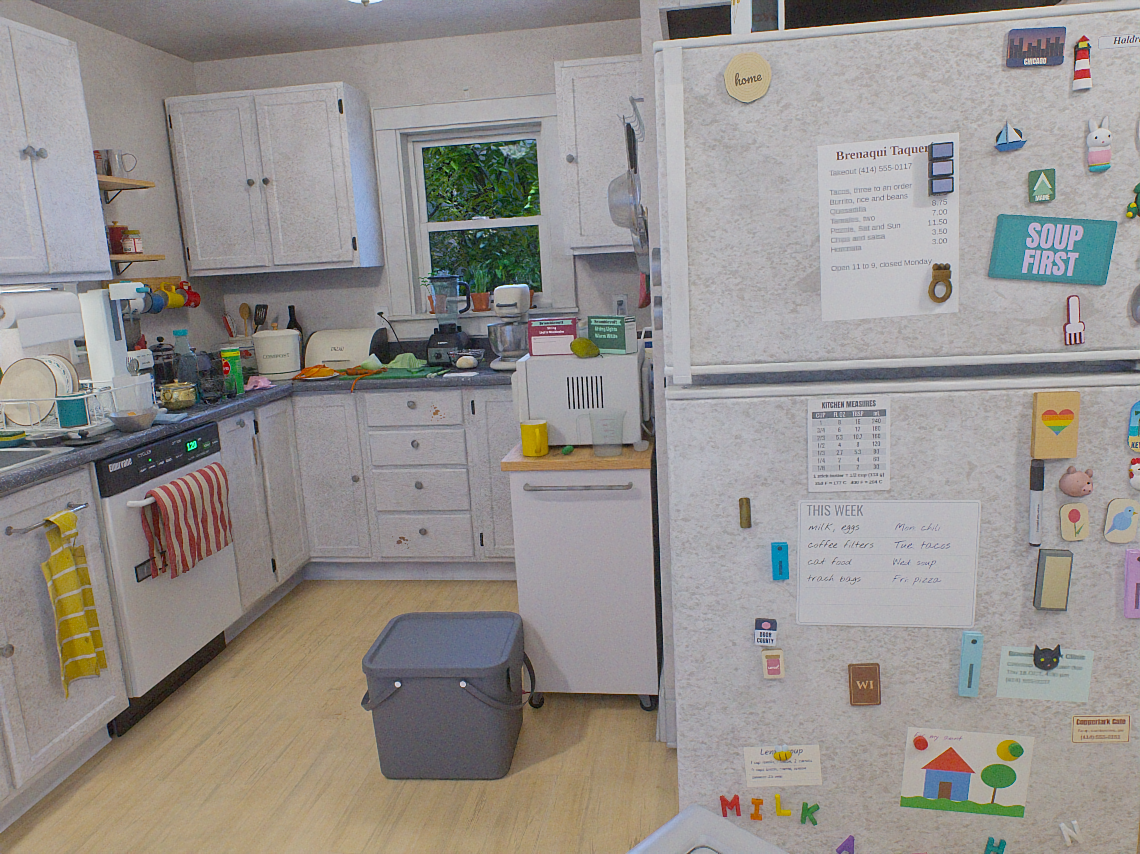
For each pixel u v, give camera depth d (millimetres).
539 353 2553
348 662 2960
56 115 2644
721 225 1281
